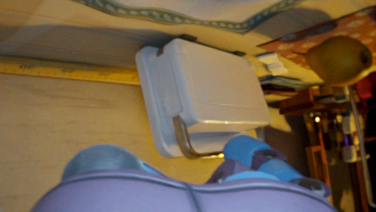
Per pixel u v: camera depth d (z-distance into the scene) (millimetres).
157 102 328
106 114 523
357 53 328
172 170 593
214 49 375
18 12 241
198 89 323
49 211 51
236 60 405
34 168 420
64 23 275
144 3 252
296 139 960
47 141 443
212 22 308
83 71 389
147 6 259
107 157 66
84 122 491
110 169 60
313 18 331
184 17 285
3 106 408
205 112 317
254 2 250
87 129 492
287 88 609
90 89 512
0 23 252
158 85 332
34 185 415
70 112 479
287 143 915
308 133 1029
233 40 374
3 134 401
